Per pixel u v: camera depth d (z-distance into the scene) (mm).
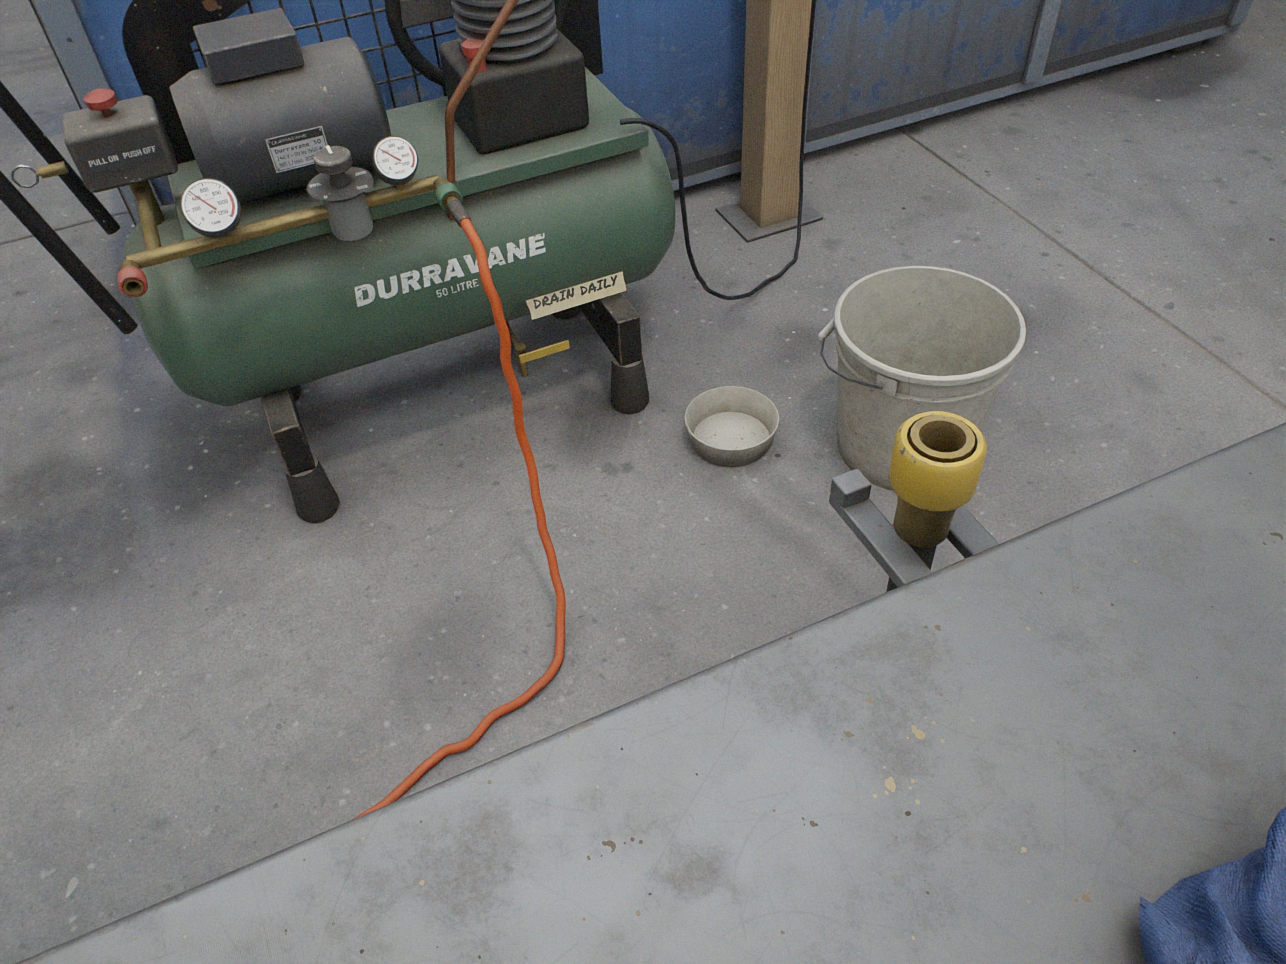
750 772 271
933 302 1554
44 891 1177
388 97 1737
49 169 1232
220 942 247
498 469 1624
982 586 311
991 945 238
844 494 370
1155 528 323
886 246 2008
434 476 1619
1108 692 283
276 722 1319
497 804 268
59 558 1534
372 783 1253
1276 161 2162
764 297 1909
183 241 1190
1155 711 279
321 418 1728
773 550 1482
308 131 1238
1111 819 258
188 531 1561
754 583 1442
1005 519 1503
